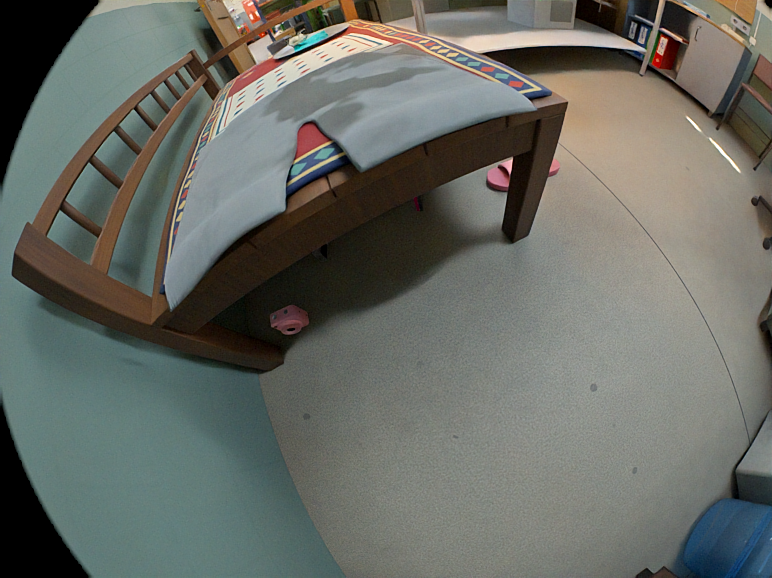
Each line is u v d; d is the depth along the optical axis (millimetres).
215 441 387
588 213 705
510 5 919
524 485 481
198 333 390
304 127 358
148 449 219
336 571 410
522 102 268
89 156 141
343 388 619
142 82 311
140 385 267
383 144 254
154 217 427
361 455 553
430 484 511
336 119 334
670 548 295
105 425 152
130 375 252
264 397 633
